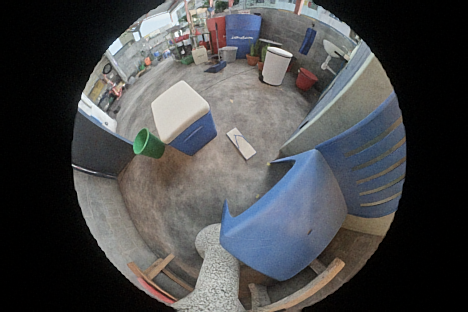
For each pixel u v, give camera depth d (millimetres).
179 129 373
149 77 1161
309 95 906
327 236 149
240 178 625
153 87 965
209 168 637
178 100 406
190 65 1092
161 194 565
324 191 199
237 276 182
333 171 209
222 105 785
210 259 264
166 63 1328
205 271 176
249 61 967
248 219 187
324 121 255
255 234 173
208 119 475
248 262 143
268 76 799
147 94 919
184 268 346
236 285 123
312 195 197
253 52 822
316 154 228
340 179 189
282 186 216
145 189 560
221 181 616
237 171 637
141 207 503
